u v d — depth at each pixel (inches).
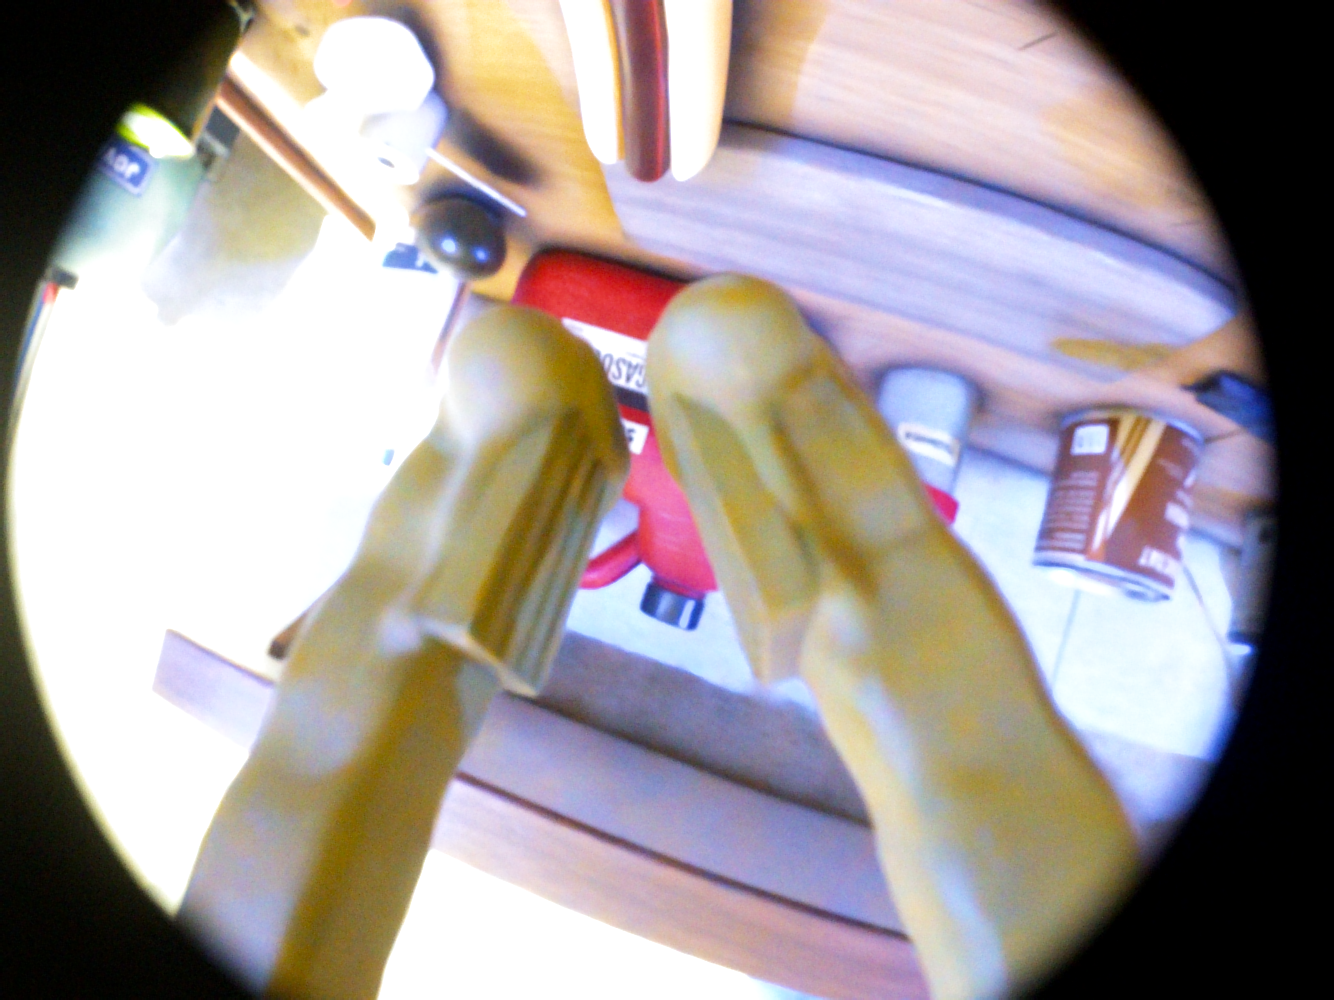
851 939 13.63
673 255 14.81
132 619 25.76
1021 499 22.53
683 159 9.14
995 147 8.51
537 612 2.47
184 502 26.16
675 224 13.30
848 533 2.01
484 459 2.40
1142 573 13.67
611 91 8.56
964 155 8.96
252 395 26.42
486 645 2.08
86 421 27.47
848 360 19.08
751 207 11.64
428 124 12.11
